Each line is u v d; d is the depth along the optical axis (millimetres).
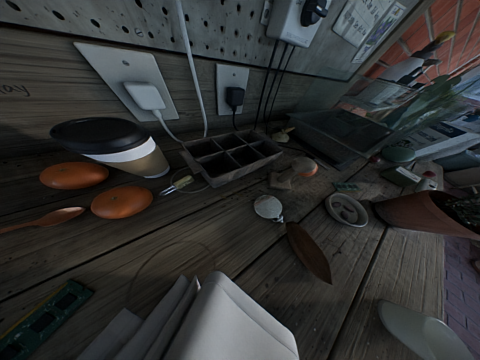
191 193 176
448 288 850
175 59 159
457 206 151
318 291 127
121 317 75
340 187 241
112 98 163
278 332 87
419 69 221
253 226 160
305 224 176
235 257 134
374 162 336
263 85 255
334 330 110
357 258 157
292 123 342
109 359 61
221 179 160
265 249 145
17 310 88
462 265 991
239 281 121
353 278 141
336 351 102
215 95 232
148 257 121
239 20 162
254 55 210
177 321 78
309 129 312
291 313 113
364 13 240
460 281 898
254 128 339
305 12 160
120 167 126
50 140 170
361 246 169
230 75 205
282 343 83
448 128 302
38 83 125
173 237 136
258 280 124
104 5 110
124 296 101
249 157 230
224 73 197
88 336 86
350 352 103
